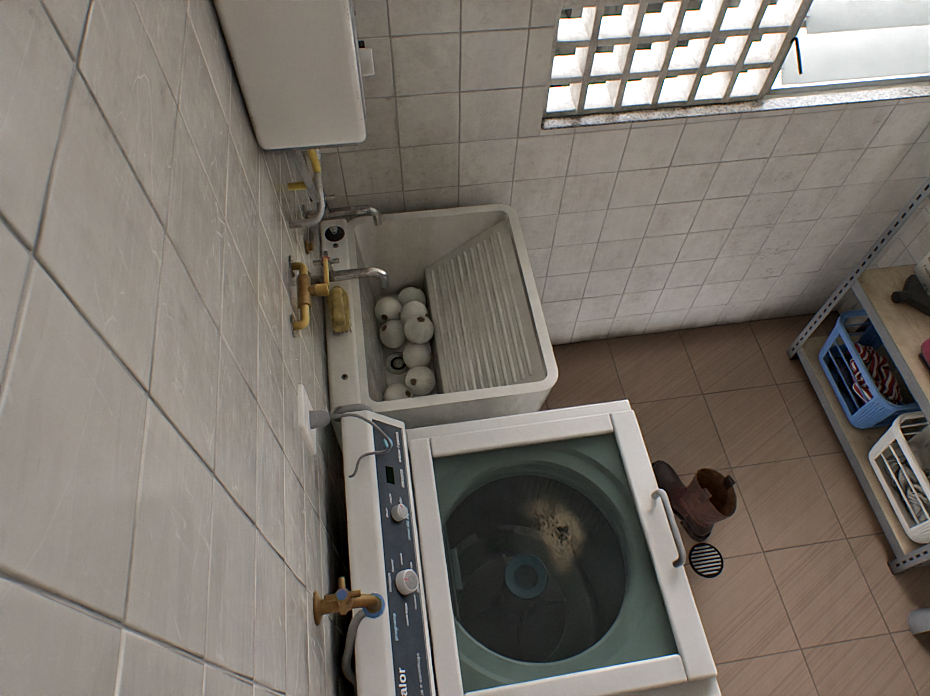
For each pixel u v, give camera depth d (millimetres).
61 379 357
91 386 390
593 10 1536
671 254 2302
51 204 370
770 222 2243
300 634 908
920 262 2258
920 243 2358
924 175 2171
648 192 2016
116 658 382
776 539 2311
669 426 2521
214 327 663
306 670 920
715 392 2608
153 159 545
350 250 1777
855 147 2004
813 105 1818
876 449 2312
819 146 1974
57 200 377
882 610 2203
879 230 2390
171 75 624
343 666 1165
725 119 1822
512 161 1820
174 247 574
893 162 2091
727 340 2738
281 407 964
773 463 2460
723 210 2148
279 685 757
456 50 1510
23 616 301
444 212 1862
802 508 2374
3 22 345
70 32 421
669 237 2220
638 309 2567
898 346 2120
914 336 2143
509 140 1756
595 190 1970
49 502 332
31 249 345
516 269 1803
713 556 2267
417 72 1541
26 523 311
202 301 633
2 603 288
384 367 1936
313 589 1050
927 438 2352
